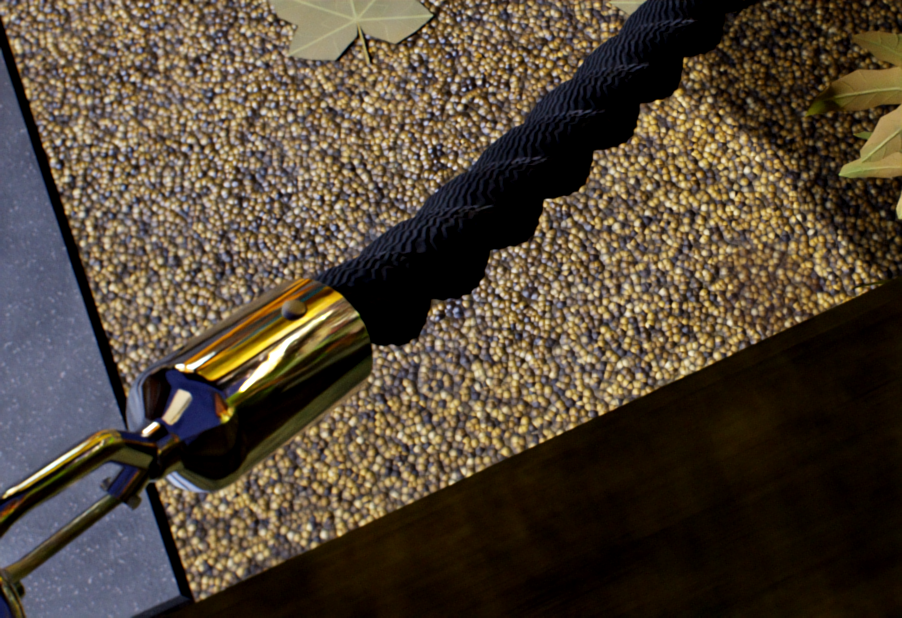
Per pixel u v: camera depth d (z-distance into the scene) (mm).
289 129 1024
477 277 413
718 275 981
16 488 282
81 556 910
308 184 1008
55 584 903
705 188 1006
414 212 999
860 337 273
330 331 353
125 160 1015
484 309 972
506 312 971
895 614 253
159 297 976
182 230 994
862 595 254
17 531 916
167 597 900
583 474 262
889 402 268
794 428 266
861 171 476
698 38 490
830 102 411
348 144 1019
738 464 263
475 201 421
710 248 988
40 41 1052
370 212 999
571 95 458
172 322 969
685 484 262
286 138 1021
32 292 978
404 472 929
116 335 965
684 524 259
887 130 419
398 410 945
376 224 996
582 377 953
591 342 962
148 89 1037
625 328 966
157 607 899
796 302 973
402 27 1054
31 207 1002
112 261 986
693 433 265
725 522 259
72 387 953
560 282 979
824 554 257
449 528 258
